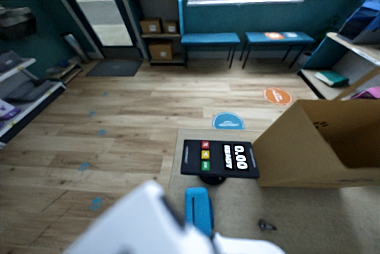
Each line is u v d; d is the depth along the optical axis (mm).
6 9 1413
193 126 1352
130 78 1979
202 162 235
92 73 2105
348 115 228
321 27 1824
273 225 262
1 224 879
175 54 2235
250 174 224
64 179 1054
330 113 224
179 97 1655
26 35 1517
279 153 231
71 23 1975
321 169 153
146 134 1308
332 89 1501
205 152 247
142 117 1458
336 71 1688
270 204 285
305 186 290
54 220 883
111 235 61
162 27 1865
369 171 138
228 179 321
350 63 1533
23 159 1180
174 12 1763
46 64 1871
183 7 1726
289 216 270
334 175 165
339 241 244
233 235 255
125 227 62
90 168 1105
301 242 245
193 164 239
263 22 1815
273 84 1759
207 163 233
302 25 1818
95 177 1056
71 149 1229
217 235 175
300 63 2013
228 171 228
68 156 1184
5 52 1353
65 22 1968
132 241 57
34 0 1714
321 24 1794
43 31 1823
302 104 205
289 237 250
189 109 1512
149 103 1603
